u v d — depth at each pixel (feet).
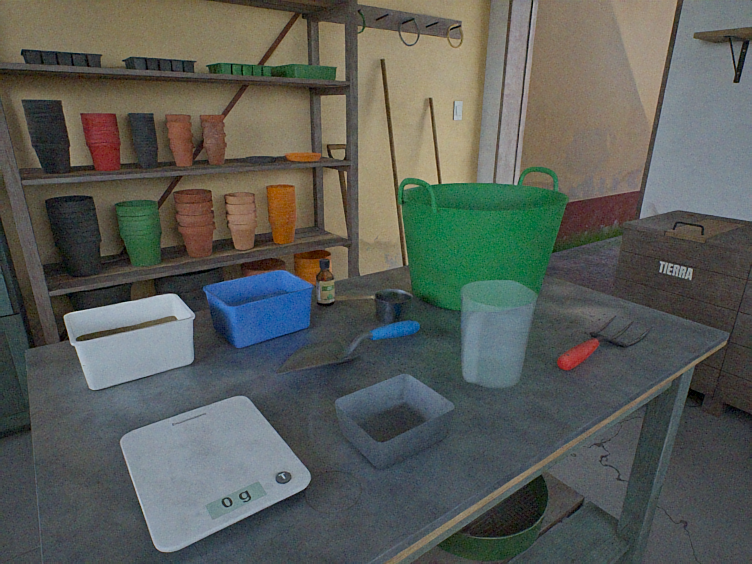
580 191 14.141
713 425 6.417
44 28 5.982
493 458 1.999
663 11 14.047
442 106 10.125
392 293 3.399
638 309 3.540
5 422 5.810
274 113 8.023
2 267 5.404
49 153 5.652
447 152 10.581
